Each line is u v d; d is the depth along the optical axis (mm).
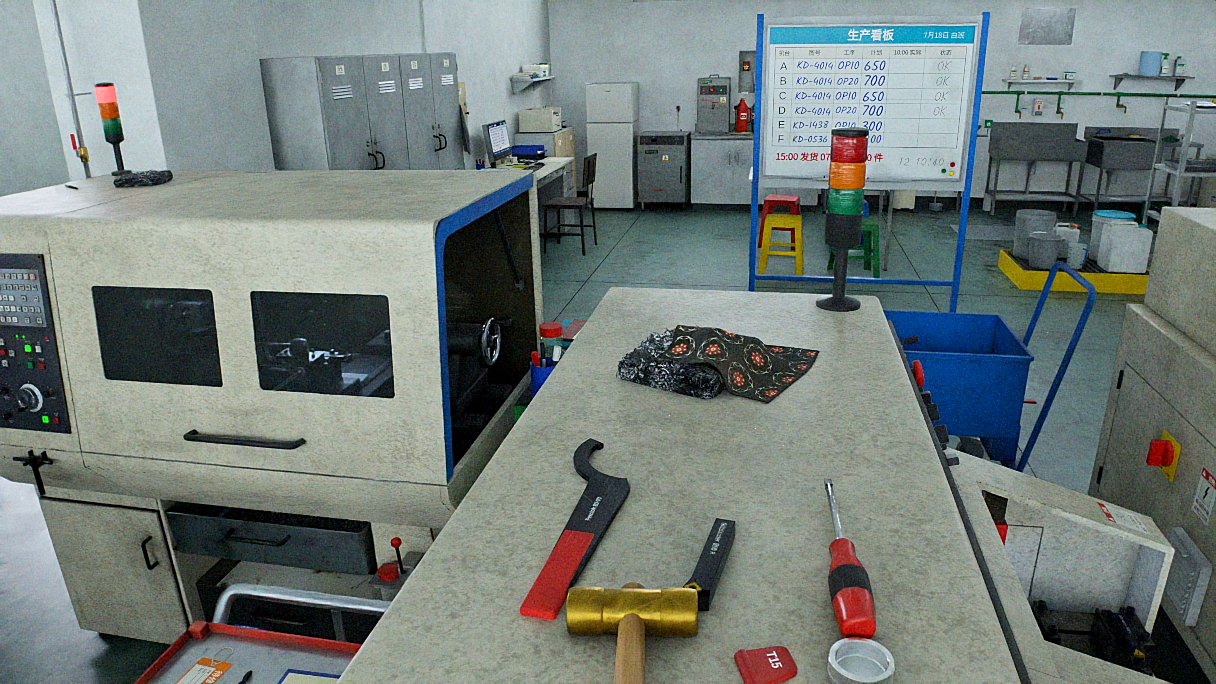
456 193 2060
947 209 9226
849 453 775
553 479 741
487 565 619
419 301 1780
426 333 1795
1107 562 1325
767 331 1110
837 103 4978
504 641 538
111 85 2537
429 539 2178
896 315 3501
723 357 924
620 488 712
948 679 493
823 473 740
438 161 5296
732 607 566
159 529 2345
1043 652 871
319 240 1789
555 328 2240
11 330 2008
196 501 2220
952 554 616
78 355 1993
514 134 8361
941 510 676
